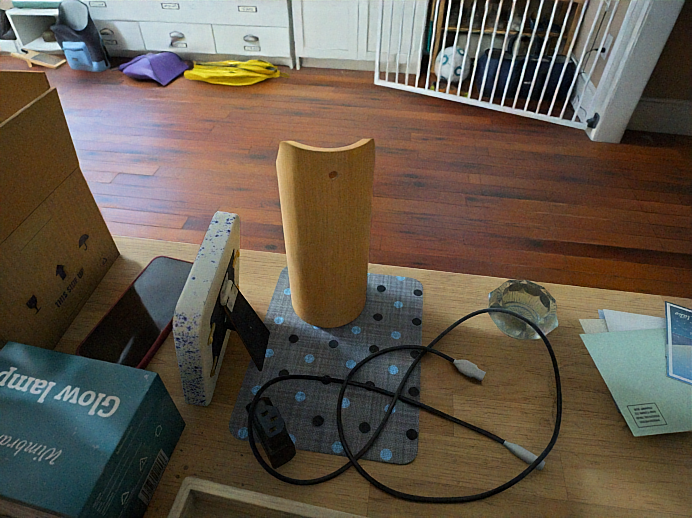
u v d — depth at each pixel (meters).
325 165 0.317
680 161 2.130
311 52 2.771
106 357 0.415
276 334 0.445
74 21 2.770
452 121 2.385
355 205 0.352
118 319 0.447
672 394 0.385
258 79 2.705
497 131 2.311
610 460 0.358
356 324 0.455
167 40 2.851
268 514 0.320
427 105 2.520
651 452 0.363
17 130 0.345
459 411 0.390
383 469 0.354
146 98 2.565
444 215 1.802
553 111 2.492
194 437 0.371
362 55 2.738
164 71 2.704
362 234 0.383
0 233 0.349
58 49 3.011
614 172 2.047
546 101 2.584
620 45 2.010
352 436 0.371
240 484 0.344
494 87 2.325
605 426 0.380
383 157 2.113
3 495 0.257
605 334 0.434
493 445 0.368
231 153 2.129
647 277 1.560
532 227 1.752
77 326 0.452
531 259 1.621
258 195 1.887
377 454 0.360
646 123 2.317
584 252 1.651
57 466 0.270
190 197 1.874
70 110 2.458
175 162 2.070
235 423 0.378
